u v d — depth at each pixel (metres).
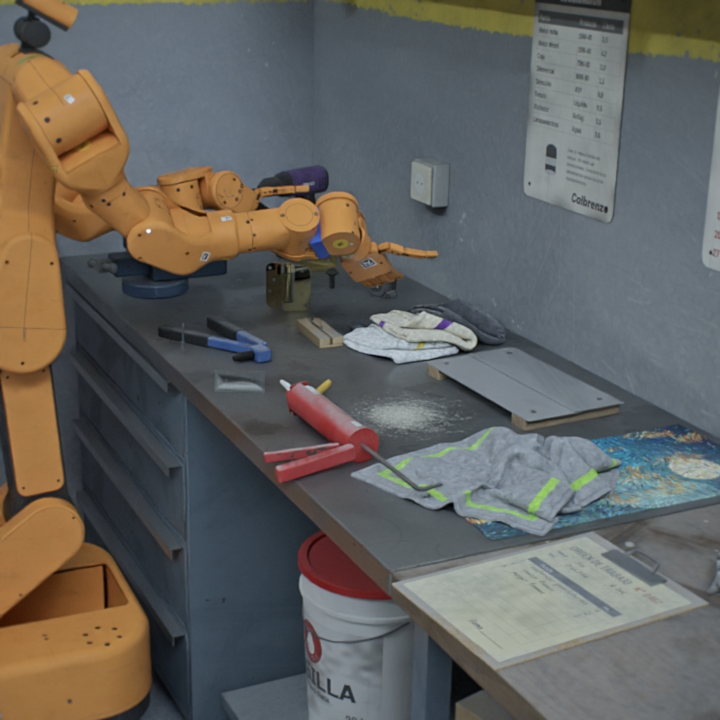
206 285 3.053
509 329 2.794
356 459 2.075
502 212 2.764
